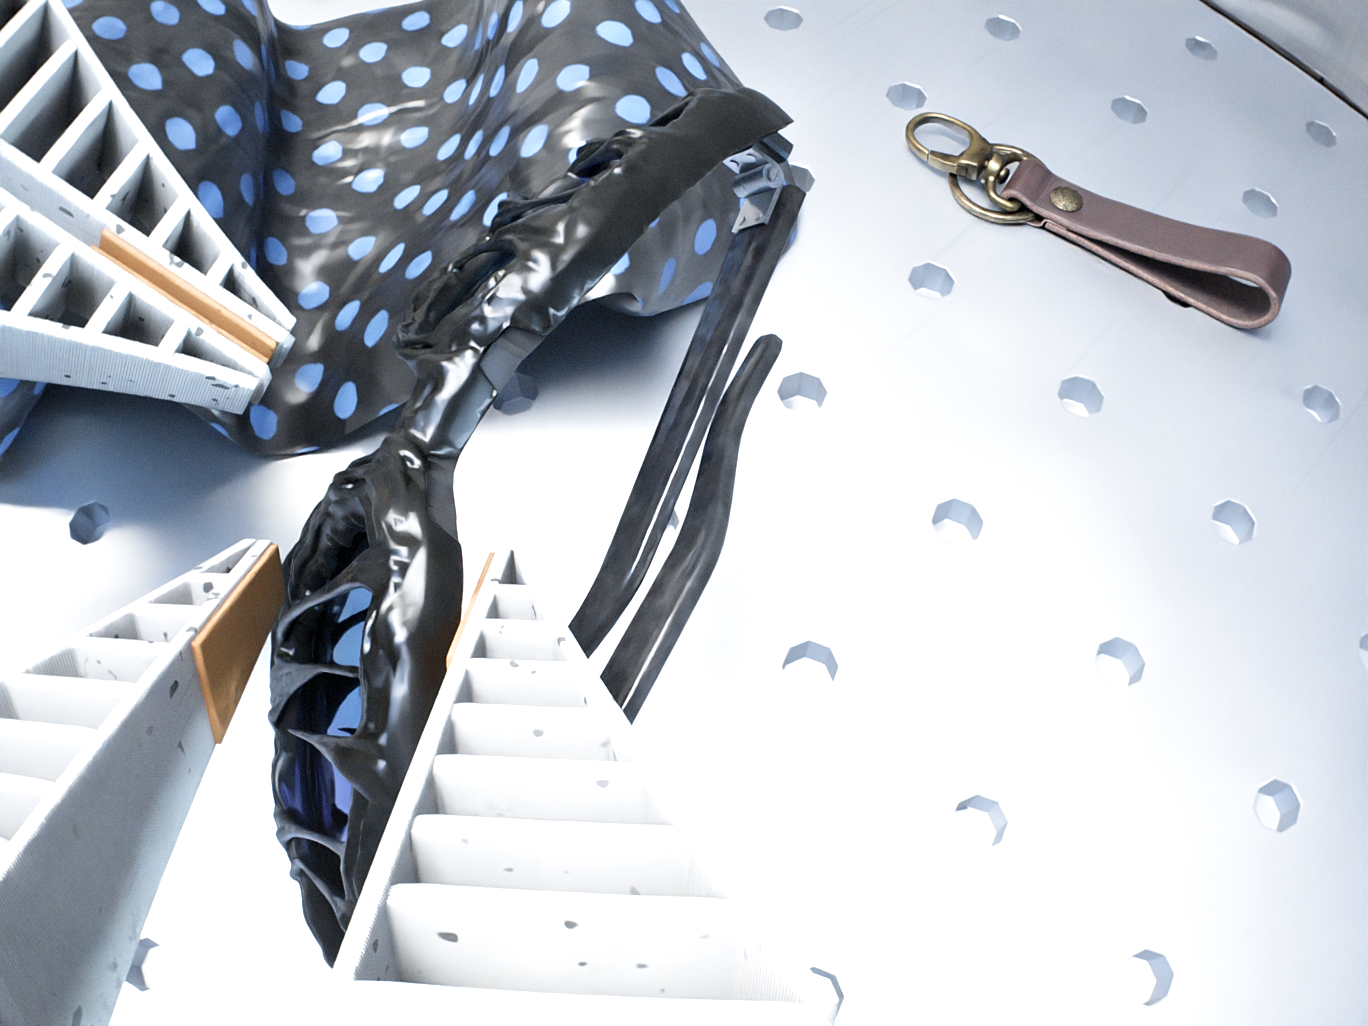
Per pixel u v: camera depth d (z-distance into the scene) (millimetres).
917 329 305
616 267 255
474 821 97
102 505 289
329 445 293
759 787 253
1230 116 342
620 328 307
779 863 245
